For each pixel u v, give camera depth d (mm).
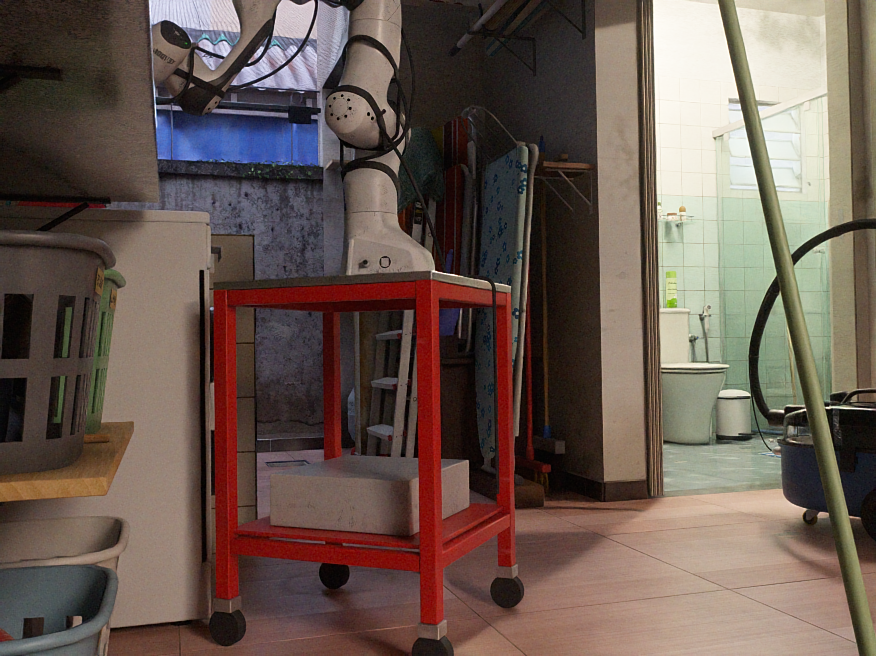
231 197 4716
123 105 1006
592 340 3144
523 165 3066
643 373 3132
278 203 4793
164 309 1736
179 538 1733
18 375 925
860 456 2395
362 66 1703
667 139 5397
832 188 3535
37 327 931
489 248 3290
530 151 3130
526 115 3705
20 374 926
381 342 3950
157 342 1730
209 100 1758
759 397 2852
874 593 1908
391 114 1739
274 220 4783
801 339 455
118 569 1697
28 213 1666
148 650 1613
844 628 1678
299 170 4814
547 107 3500
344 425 4872
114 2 710
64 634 918
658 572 2111
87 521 1563
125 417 1708
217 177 4696
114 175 1402
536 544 2430
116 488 1700
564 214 3358
